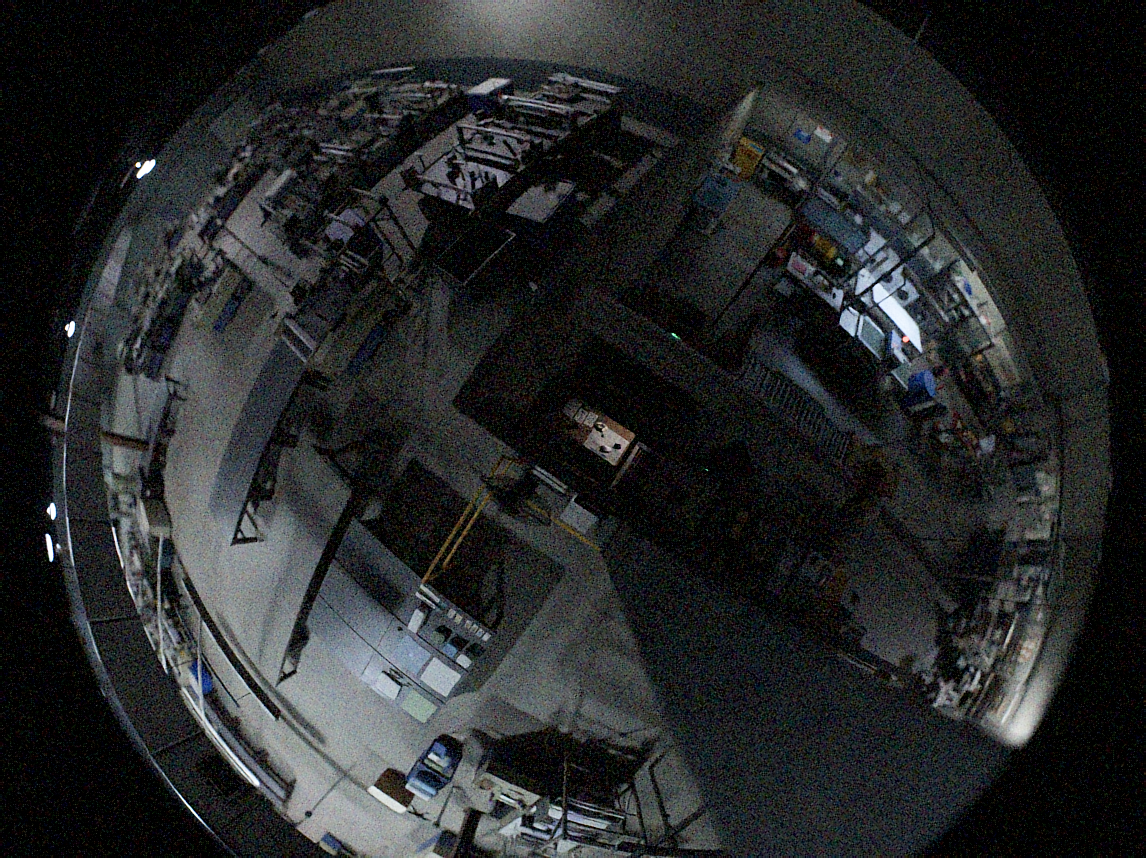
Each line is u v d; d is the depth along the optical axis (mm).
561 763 3778
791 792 210
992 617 2816
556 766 3762
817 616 3015
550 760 3780
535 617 4276
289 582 3541
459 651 3485
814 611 3028
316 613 3482
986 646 2719
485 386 2382
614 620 4274
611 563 2353
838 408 4815
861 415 4800
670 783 3644
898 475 3879
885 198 3673
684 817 3396
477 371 2287
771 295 5159
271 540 3641
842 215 4620
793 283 4910
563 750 3838
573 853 2366
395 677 3306
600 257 2869
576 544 4461
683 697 639
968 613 3865
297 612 3461
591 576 4385
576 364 4745
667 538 2103
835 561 4367
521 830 2692
